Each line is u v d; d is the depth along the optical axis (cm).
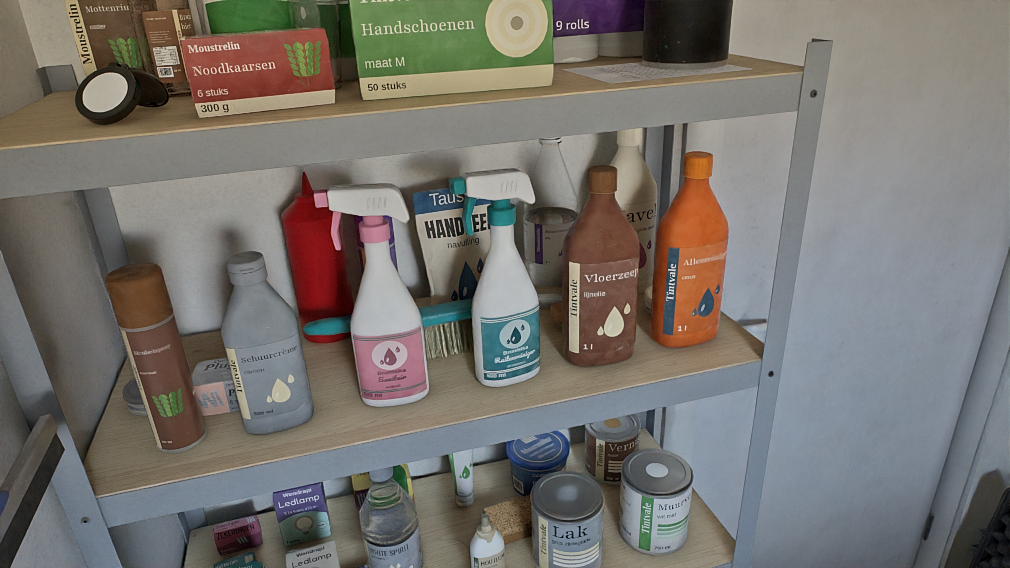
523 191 76.3
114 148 56.6
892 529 185.7
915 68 126.9
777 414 154.2
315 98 64.8
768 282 137.8
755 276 136.2
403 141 63.2
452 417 78.8
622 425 118.3
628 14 85.2
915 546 192.4
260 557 107.1
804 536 175.6
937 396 168.0
